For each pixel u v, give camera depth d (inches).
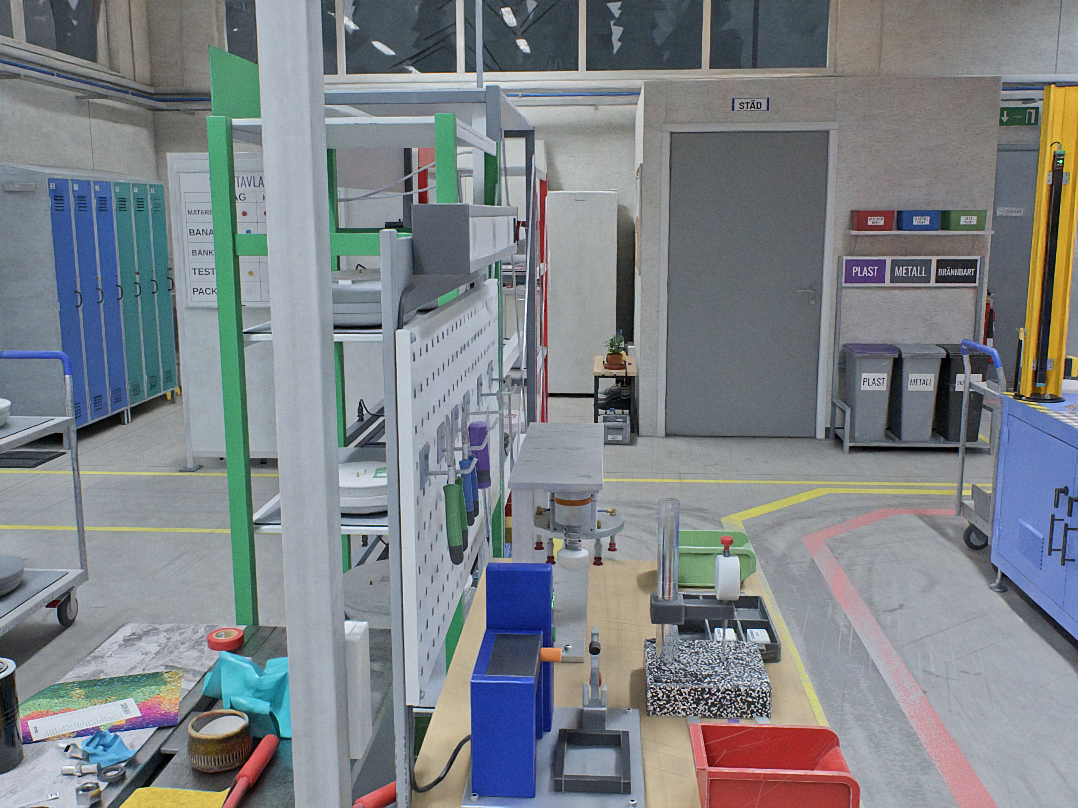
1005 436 164.36
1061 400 157.98
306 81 38.57
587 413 321.28
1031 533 154.18
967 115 266.99
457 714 53.77
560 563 61.74
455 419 52.91
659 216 277.14
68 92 310.24
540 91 357.33
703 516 211.98
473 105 104.62
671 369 284.23
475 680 44.30
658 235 278.05
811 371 281.56
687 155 273.86
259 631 78.60
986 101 266.05
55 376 270.59
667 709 53.28
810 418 283.84
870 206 272.74
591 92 354.08
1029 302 158.17
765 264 277.40
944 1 342.84
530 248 154.73
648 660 55.95
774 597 167.28
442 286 53.01
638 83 352.99
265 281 242.74
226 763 58.60
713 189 274.92
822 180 272.49
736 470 249.56
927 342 277.90
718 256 277.92
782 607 163.04
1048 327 158.24
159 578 177.39
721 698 52.96
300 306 40.10
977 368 261.97
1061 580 144.27
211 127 74.16
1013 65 344.80
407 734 44.59
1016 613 160.15
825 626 155.49
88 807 55.34
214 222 75.36
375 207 238.28
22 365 270.71
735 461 258.56
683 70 355.88
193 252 242.75
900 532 200.80
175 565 183.93
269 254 39.84
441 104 115.29
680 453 267.42
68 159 310.56
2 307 268.31
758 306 279.50
